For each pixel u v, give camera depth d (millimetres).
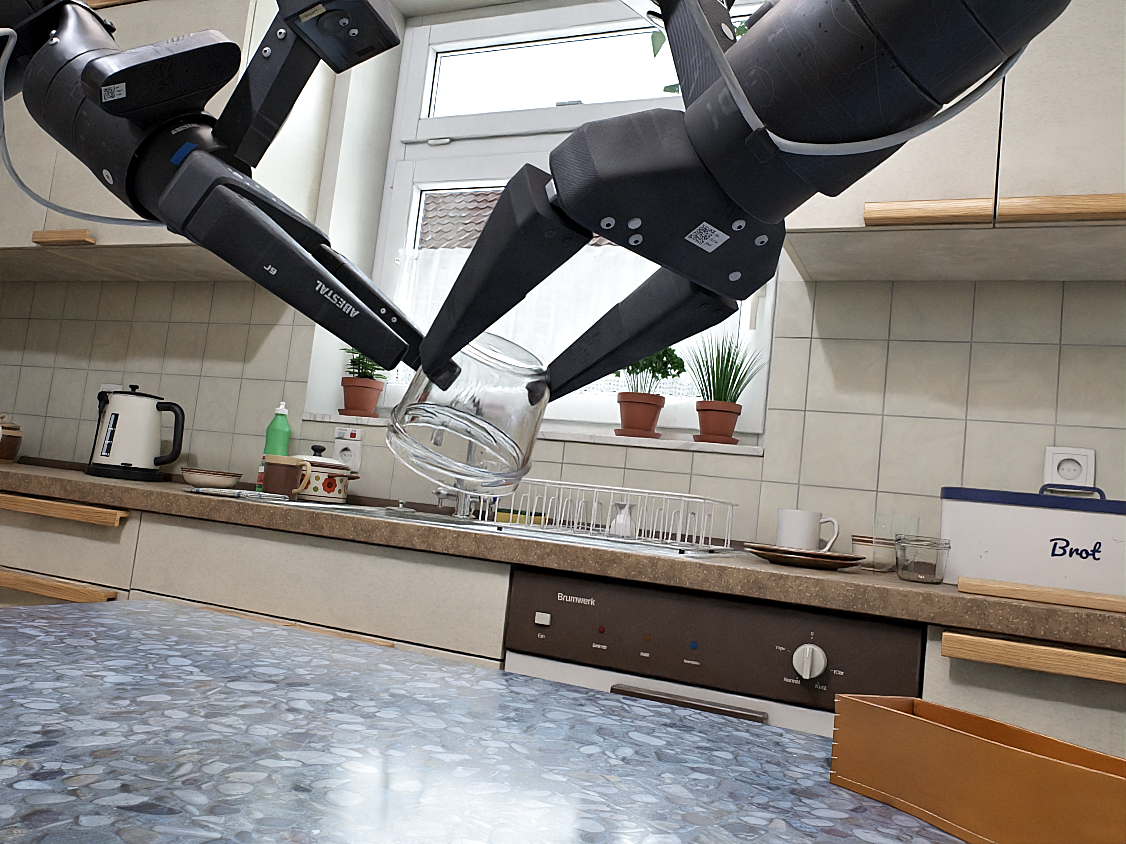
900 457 1755
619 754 840
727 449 1886
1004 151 1445
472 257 415
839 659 1194
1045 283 1695
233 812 595
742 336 2101
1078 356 1656
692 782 777
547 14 2435
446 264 2427
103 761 665
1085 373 1648
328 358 2432
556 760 798
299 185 2362
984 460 1695
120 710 803
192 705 846
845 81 326
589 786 734
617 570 1314
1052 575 1358
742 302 2123
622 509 1721
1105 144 1388
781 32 336
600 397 2222
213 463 2453
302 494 2051
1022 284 1710
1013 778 676
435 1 2553
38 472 2025
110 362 2666
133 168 558
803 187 364
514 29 2472
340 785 670
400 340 460
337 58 550
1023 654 1086
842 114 332
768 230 399
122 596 1723
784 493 1834
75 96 527
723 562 1315
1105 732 1067
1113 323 1641
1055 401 1661
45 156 2399
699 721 1015
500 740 843
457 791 686
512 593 1397
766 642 1234
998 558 1391
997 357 1710
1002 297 1721
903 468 1750
